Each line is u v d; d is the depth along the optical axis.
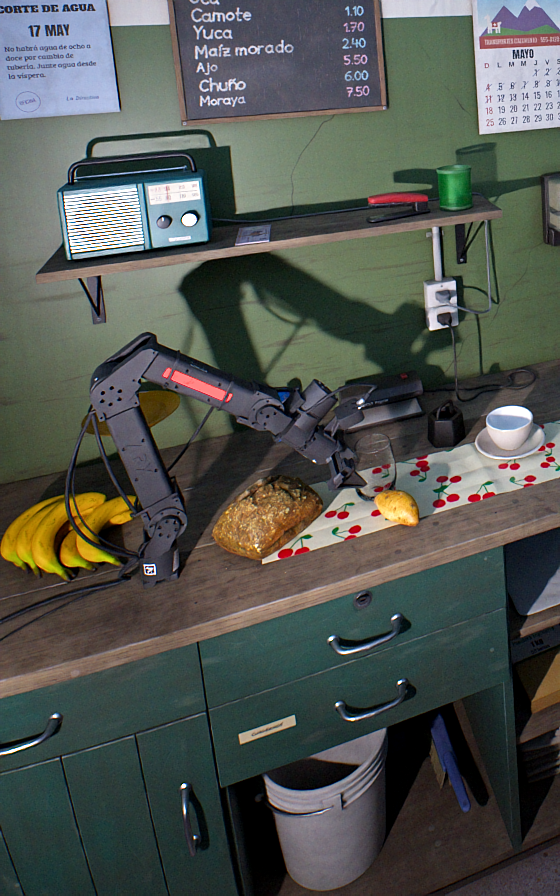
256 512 1.339
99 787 1.166
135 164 1.612
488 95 1.891
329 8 1.717
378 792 1.491
